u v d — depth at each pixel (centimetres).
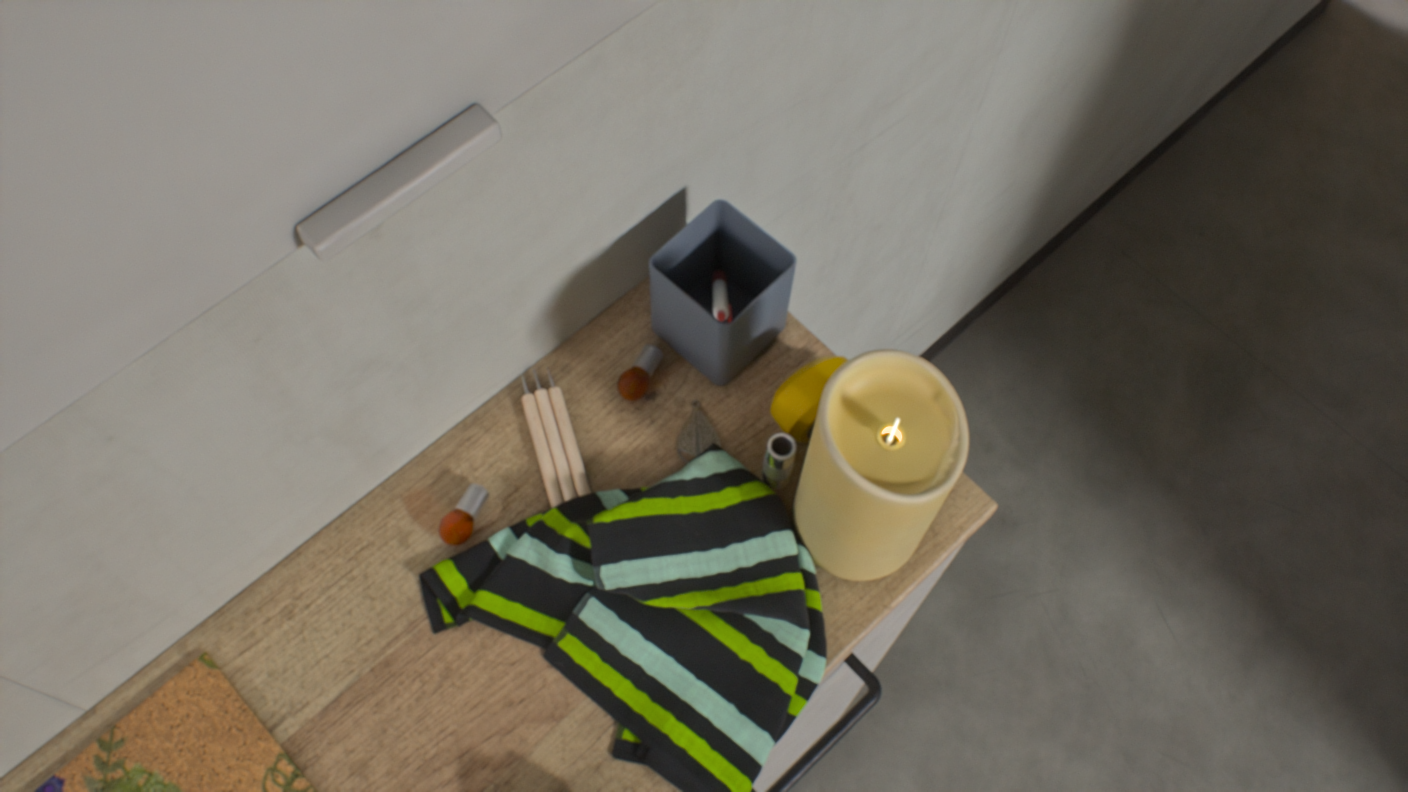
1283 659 168.4
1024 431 182.9
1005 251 173.4
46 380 37.2
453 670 76.9
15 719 70.3
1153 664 167.8
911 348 174.3
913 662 167.5
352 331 66.8
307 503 77.1
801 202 101.8
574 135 68.8
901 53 94.5
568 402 85.2
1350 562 174.6
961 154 124.8
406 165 41.4
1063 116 143.2
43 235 33.1
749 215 95.7
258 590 79.0
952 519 81.8
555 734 75.3
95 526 62.5
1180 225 199.4
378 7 36.1
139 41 30.9
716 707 75.3
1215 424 183.8
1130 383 186.7
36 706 70.9
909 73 98.7
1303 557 174.9
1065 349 189.1
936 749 162.5
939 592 171.9
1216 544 175.5
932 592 171.9
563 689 76.5
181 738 74.5
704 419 84.5
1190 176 203.7
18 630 64.1
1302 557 174.9
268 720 75.4
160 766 73.7
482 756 74.7
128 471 61.2
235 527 72.8
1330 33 217.7
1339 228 199.6
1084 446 182.0
